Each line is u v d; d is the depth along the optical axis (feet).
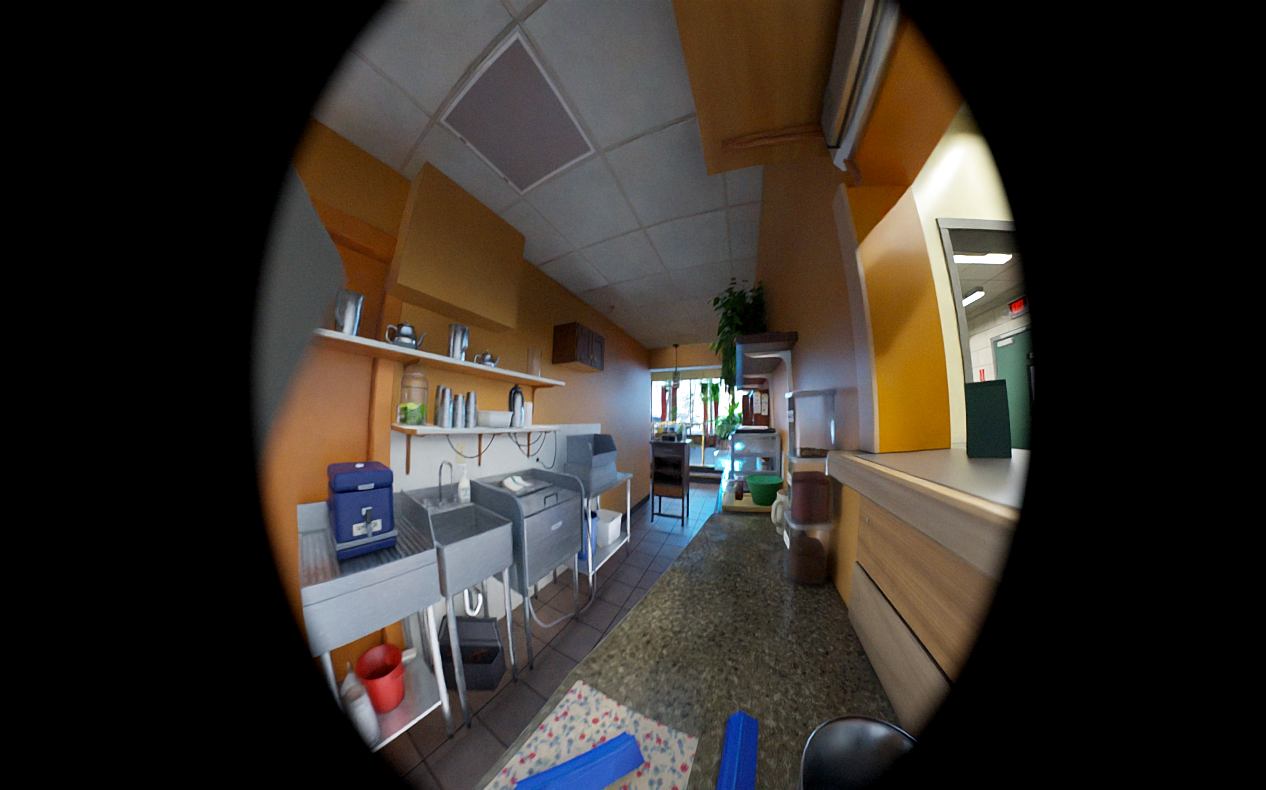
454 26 1.658
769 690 0.839
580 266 7.002
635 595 6.530
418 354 3.107
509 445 5.892
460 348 4.041
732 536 2.488
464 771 1.896
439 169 3.378
